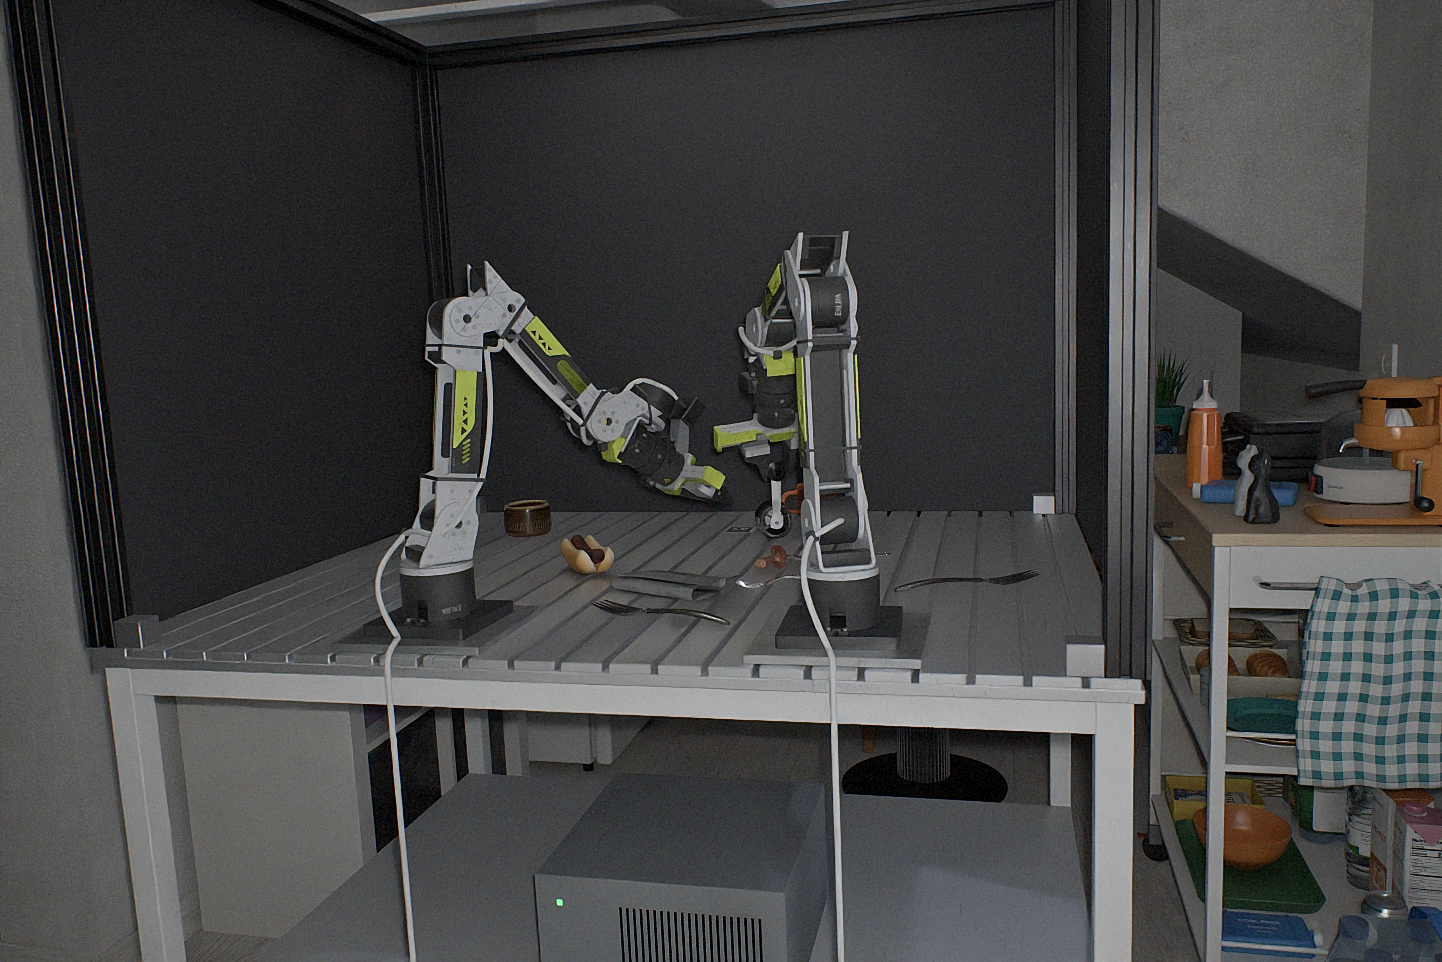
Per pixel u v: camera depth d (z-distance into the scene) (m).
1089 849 2.494
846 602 1.291
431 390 2.357
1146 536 1.140
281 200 1.864
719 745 3.203
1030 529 1.986
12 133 1.898
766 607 1.521
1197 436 2.032
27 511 1.964
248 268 1.780
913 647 1.271
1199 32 2.454
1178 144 2.497
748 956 1.532
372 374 2.133
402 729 2.545
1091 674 1.174
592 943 1.585
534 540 2.082
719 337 2.259
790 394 1.599
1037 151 2.071
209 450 1.688
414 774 2.421
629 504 2.357
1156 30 1.067
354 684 1.390
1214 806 1.716
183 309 1.636
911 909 1.835
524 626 1.476
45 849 2.070
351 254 2.067
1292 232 2.471
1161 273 3.713
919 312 2.163
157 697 2.215
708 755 3.132
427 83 2.277
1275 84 2.435
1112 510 1.143
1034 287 2.108
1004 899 1.853
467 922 1.853
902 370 2.186
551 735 3.056
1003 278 2.118
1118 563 1.149
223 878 2.274
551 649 1.364
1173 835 2.214
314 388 1.951
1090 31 1.739
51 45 1.369
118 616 1.458
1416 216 2.134
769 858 1.605
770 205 2.197
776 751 3.140
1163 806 2.344
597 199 2.274
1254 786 2.309
